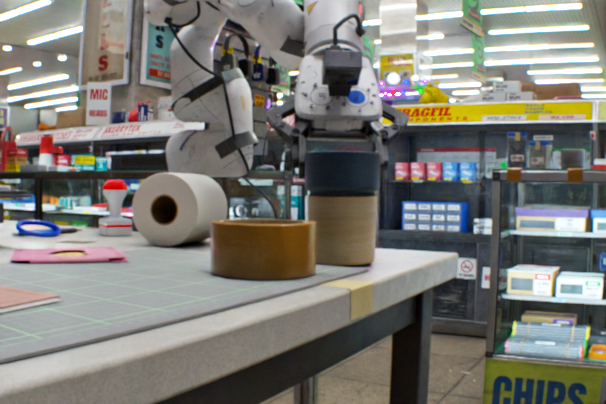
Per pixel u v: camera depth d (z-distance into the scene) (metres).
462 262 3.516
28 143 5.539
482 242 3.435
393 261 0.688
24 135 5.704
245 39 2.627
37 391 0.237
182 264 0.614
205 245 0.842
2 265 0.553
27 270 0.530
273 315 0.401
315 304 0.449
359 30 0.756
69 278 0.497
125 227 0.964
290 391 2.541
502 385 1.914
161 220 0.819
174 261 0.637
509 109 3.417
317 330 0.453
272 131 4.127
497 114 3.427
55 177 3.011
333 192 0.628
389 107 0.721
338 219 0.626
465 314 3.508
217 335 0.348
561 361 1.819
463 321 3.509
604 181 1.754
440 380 2.682
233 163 1.154
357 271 0.585
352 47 0.736
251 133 1.180
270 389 0.458
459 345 3.303
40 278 0.488
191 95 1.147
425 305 0.746
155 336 0.327
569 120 3.185
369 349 3.246
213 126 2.556
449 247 3.556
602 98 3.253
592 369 1.766
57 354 0.278
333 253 0.628
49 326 0.323
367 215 0.635
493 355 1.932
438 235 3.566
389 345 3.329
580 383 1.784
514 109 3.402
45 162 3.531
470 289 3.493
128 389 0.285
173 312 0.380
